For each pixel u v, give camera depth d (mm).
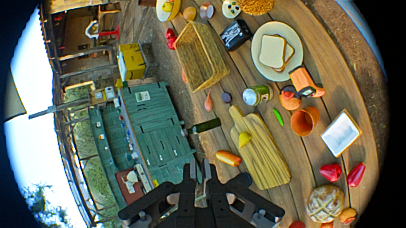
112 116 2813
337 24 763
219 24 737
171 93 2982
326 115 448
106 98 2764
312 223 512
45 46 3590
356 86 336
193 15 825
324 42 391
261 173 716
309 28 417
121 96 2462
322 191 433
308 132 441
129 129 2433
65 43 7430
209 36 757
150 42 3228
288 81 545
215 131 958
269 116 649
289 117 574
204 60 885
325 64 412
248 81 696
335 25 780
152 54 3316
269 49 541
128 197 2372
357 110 347
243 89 730
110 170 2464
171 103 2818
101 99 2714
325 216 386
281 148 628
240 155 834
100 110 2694
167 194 134
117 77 6980
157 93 2779
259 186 738
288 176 596
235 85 762
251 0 437
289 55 493
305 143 533
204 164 178
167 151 2488
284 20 482
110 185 2367
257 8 471
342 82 376
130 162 2670
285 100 556
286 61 509
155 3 1042
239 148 744
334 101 414
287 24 461
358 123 348
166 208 138
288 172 599
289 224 623
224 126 887
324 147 468
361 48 664
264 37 545
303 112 507
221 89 843
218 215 105
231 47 667
